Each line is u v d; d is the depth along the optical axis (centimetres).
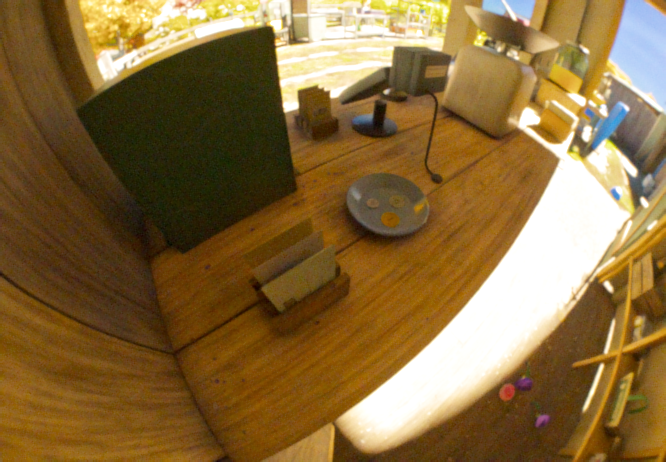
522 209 36.1
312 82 289.9
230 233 32.2
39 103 7.2
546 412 71.4
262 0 410.5
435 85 32.0
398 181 36.2
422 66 27.2
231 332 24.2
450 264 29.7
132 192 18.9
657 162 231.1
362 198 35.6
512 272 125.1
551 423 66.2
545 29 73.8
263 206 34.6
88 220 16.1
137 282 22.7
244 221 33.5
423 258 30.3
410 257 30.4
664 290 44.0
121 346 13.5
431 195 37.0
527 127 60.2
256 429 17.9
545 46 27.8
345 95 44.6
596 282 115.5
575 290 113.3
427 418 81.9
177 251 30.1
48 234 8.9
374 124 47.2
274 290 17.3
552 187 178.3
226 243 31.2
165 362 19.0
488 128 49.2
